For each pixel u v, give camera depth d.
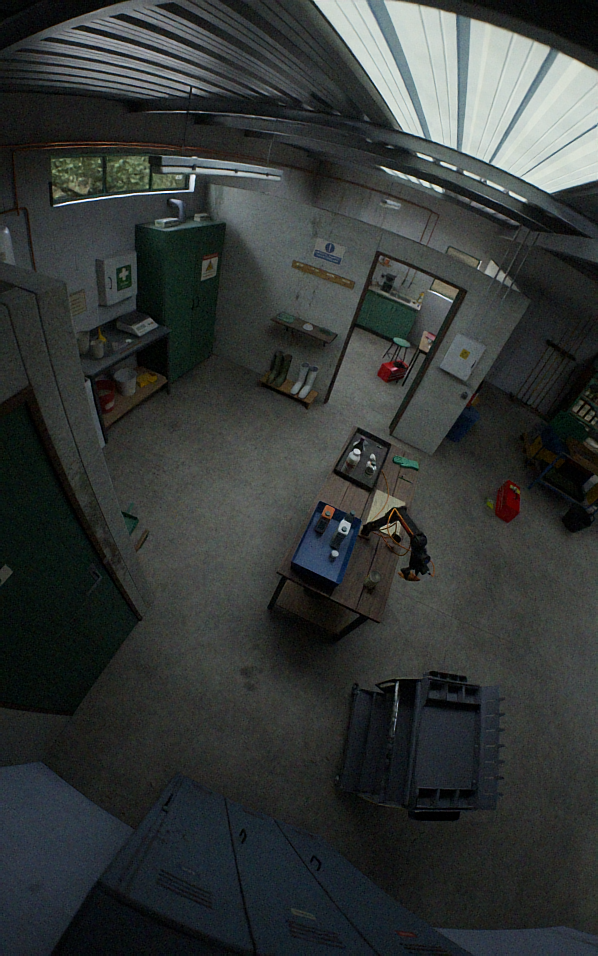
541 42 0.212
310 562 1.998
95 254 2.417
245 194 3.060
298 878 0.688
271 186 4.242
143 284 3.047
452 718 1.356
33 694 1.152
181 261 2.978
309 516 2.228
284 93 1.270
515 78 0.445
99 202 2.126
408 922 0.490
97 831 1.009
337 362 4.031
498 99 0.599
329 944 0.334
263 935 0.324
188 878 0.458
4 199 1.408
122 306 3.087
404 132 1.420
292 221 3.109
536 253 4.650
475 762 1.188
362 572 2.033
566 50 0.200
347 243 3.067
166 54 0.772
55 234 1.944
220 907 0.384
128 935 0.236
